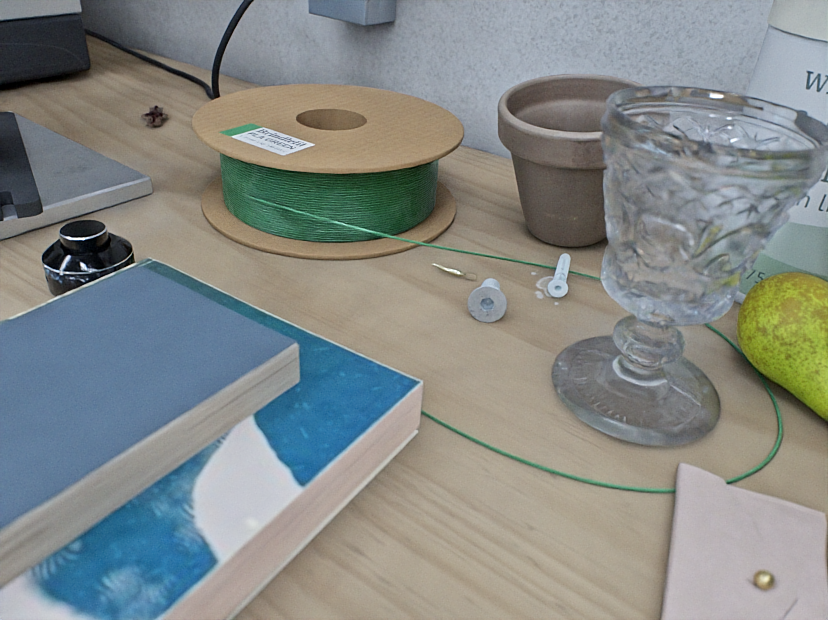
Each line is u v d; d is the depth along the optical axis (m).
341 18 0.652
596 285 0.457
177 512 0.238
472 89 0.655
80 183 0.503
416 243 0.448
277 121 0.495
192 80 0.802
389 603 0.247
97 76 0.798
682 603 0.247
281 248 0.462
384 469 0.303
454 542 0.272
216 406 0.263
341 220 0.464
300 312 0.405
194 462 0.259
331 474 0.264
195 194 0.537
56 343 0.283
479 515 0.284
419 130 0.500
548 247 0.500
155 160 0.591
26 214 0.451
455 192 0.576
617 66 0.566
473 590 0.254
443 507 0.287
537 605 0.251
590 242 0.495
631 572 0.265
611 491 0.301
